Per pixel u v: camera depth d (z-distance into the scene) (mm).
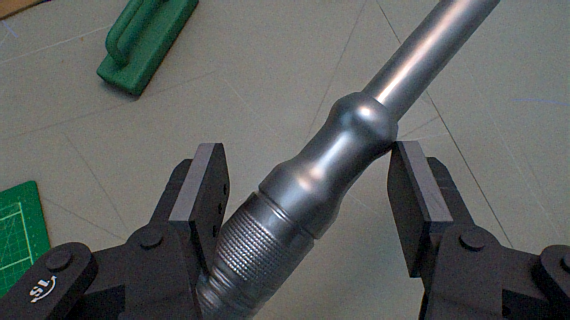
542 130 379
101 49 434
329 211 111
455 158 378
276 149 392
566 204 360
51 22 448
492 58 402
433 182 97
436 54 119
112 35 367
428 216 88
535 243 353
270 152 391
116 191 391
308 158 115
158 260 79
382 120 112
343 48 415
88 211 388
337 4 430
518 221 359
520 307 77
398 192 111
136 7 377
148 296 72
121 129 408
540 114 383
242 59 420
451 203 96
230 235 110
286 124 398
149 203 386
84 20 446
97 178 396
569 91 387
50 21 448
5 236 383
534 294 75
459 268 74
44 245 379
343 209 372
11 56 440
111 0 450
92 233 382
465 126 385
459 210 94
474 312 62
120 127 409
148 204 386
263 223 108
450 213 94
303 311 351
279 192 110
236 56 421
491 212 363
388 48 412
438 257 77
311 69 412
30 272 78
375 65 408
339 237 366
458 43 122
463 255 77
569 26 405
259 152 392
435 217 87
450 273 74
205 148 114
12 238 382
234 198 382
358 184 377
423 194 94
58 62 434
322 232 114
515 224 358
